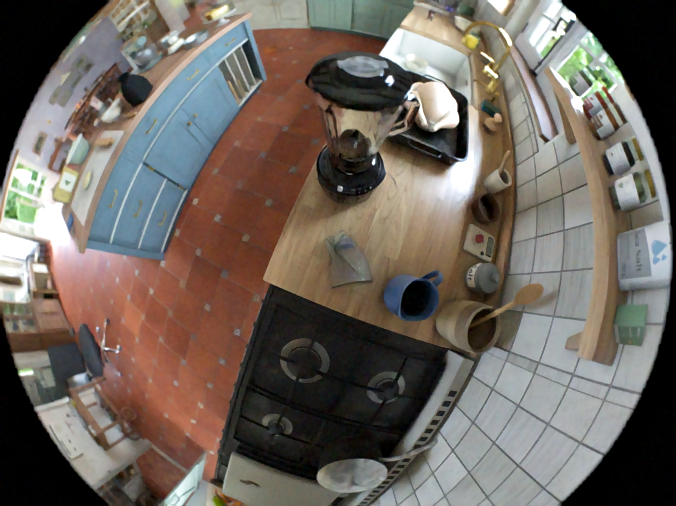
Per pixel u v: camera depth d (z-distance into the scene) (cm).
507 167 53.9
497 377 34.2
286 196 149.7
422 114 49.2
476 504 11.0
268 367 53.4
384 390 50.1
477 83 62.6
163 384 130.0
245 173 152.4
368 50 174.0
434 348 52.8
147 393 127.3
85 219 54.6
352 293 51.8
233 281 142.5
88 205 55.6
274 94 163.3
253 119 159.4
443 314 47.0
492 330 38.1
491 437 24.0
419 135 57.0
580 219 22.3
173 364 133.3
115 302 139.0
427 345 53.0
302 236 53.5
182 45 70.6
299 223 53.9
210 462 118.0
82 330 90.4
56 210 159.7
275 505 37.2
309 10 142.0
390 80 19.8
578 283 20.7
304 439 50.1
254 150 155.0
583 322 16.6
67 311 133.8
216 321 138.8
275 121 158.5
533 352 27.2
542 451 9.6
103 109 51.9
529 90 36.5
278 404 51.8
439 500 19.9
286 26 181.7
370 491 37.8
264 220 147.6
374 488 38.0
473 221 54.0
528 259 39.2
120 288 141.0
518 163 49.6
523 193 45.9
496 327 36.5
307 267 52.6
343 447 41.8
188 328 137.8
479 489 14.5
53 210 160.3
